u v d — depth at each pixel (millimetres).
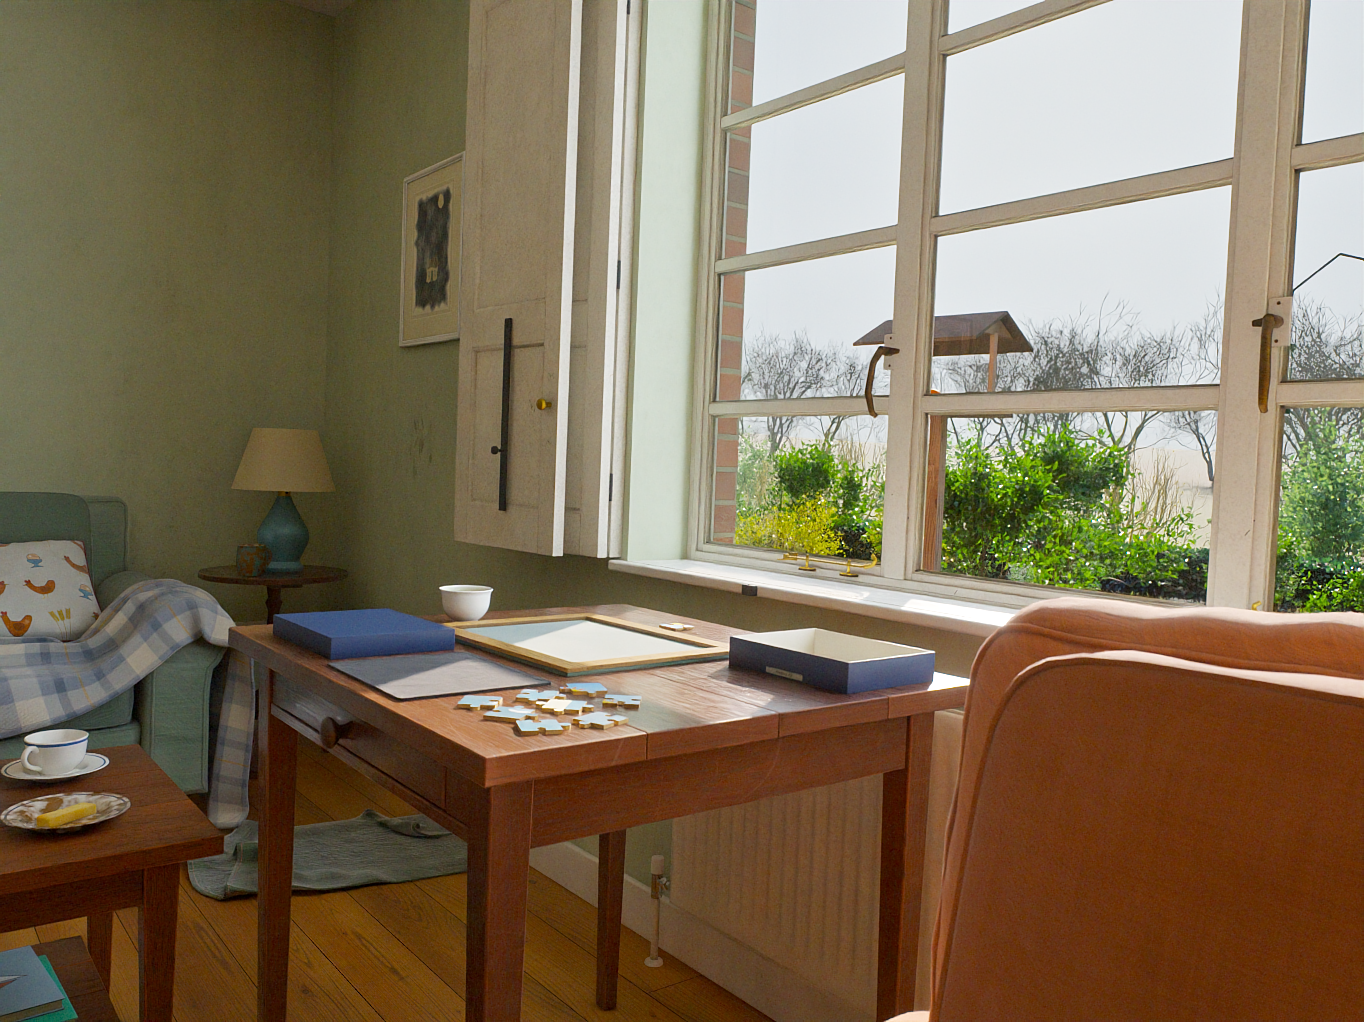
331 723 1244
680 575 2101
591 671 1316
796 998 1860
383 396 3349
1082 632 682
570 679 1281
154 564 3450
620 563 2265
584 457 2300
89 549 3088
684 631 1687
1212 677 513
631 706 1146
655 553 2344
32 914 1402
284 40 3605
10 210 3155
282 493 3367
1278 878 456
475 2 2514
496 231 2456
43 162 3199
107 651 2651
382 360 3357
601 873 1919
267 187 3598
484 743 978
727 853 1932
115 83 3304
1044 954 530
